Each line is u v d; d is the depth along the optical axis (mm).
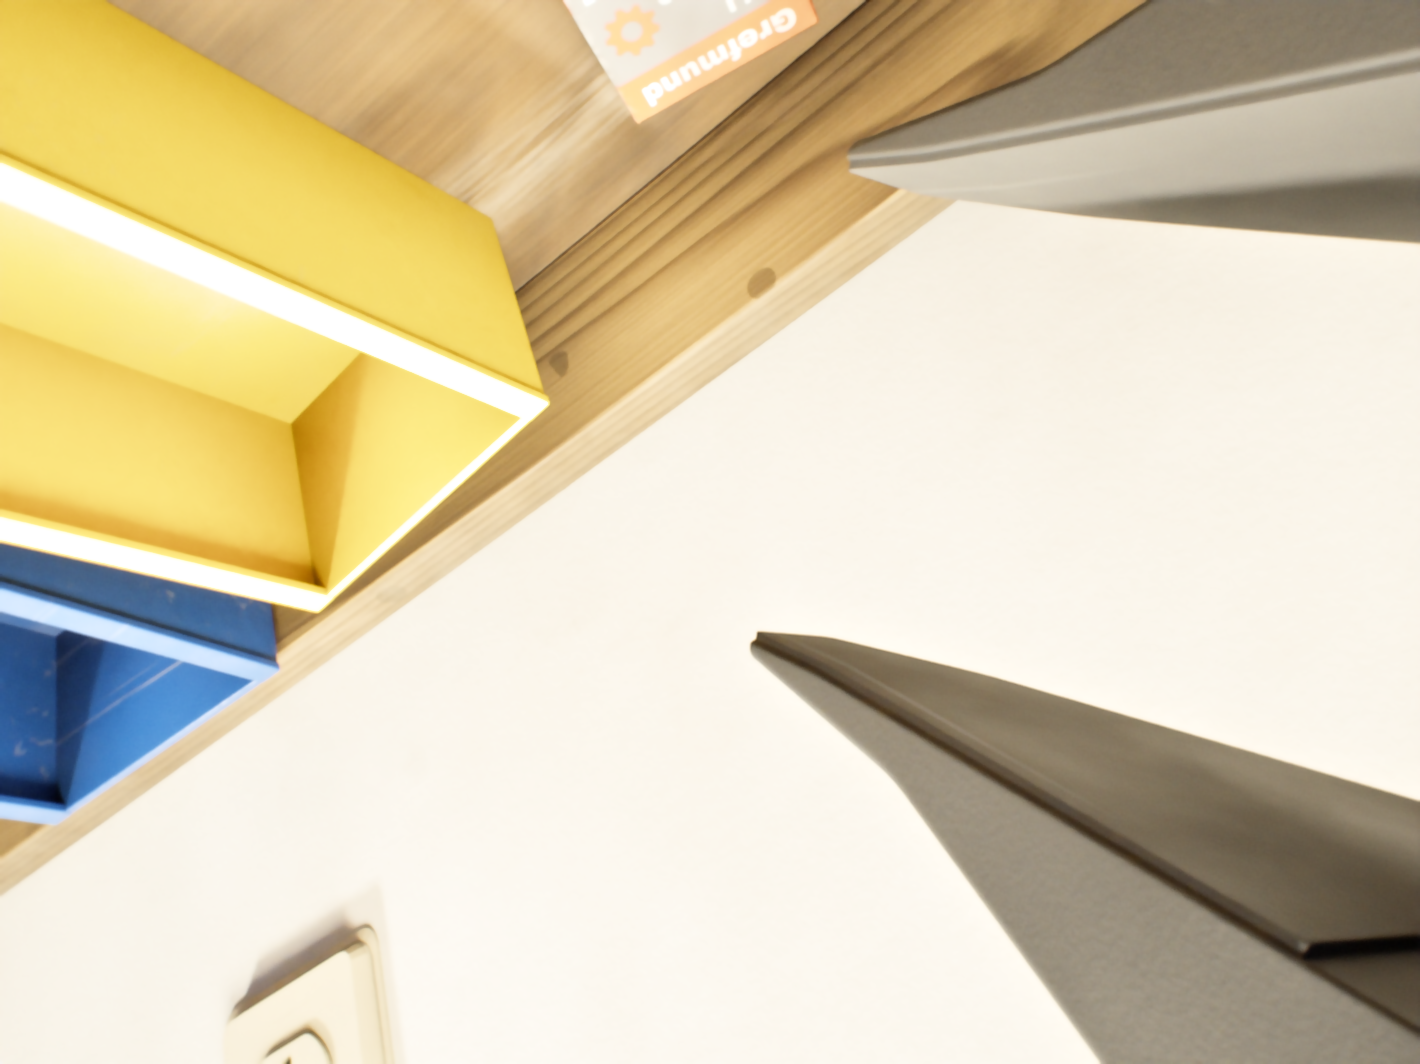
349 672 456
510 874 383
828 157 374
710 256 389
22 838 493
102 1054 460
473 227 396
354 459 418
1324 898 99
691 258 393
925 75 363
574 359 408
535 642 409
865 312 377
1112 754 125
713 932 337
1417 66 90
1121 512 312
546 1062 354
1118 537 310
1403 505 277
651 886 353
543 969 365
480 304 371
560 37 367
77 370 394
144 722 456
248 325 411
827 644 146
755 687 355
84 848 509
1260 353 306
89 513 366
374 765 432
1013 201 142
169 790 491
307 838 439
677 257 397
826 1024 312
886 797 322
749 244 381
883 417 361
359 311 323
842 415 369
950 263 365
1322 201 124
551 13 360
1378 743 265
